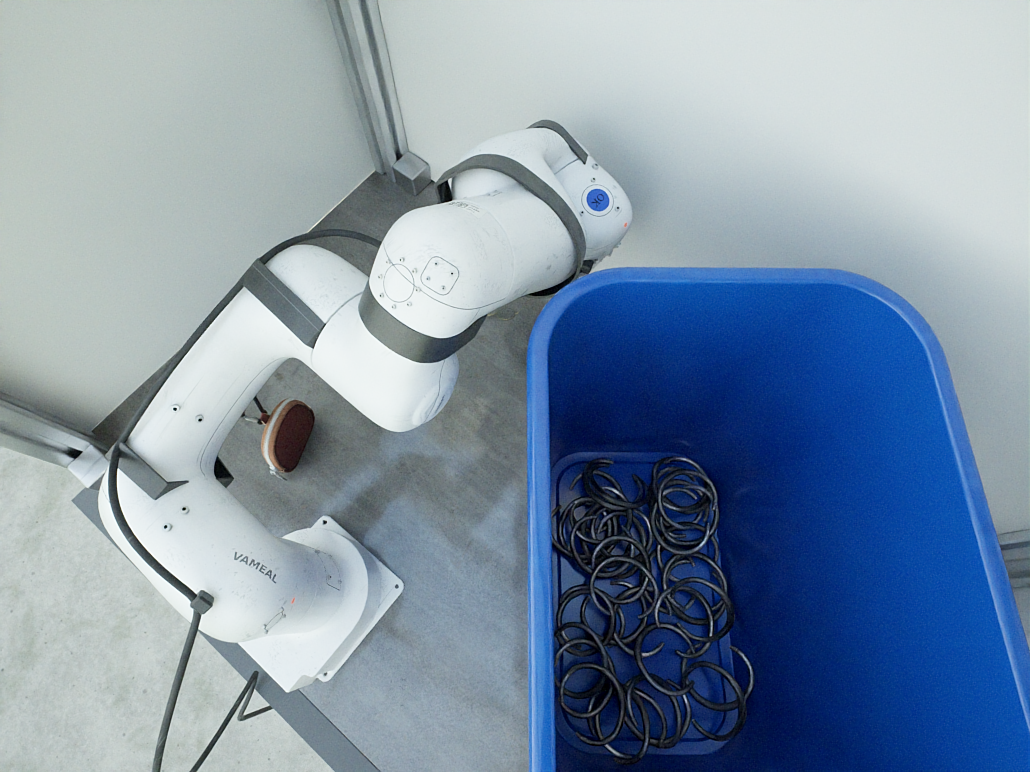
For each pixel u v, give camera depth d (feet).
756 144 1.557
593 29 1.616
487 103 2.156
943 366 1.212
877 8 1.153
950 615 1.149
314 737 2.035
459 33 1.972
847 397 1.483
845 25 1.211
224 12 1.836
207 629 1.349
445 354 1.263
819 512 1.594
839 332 1.412
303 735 2.038
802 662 1.656
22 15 1.442
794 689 1.694
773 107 1.448
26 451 2.066
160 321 2.378
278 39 2.043
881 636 1.340
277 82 2.144
